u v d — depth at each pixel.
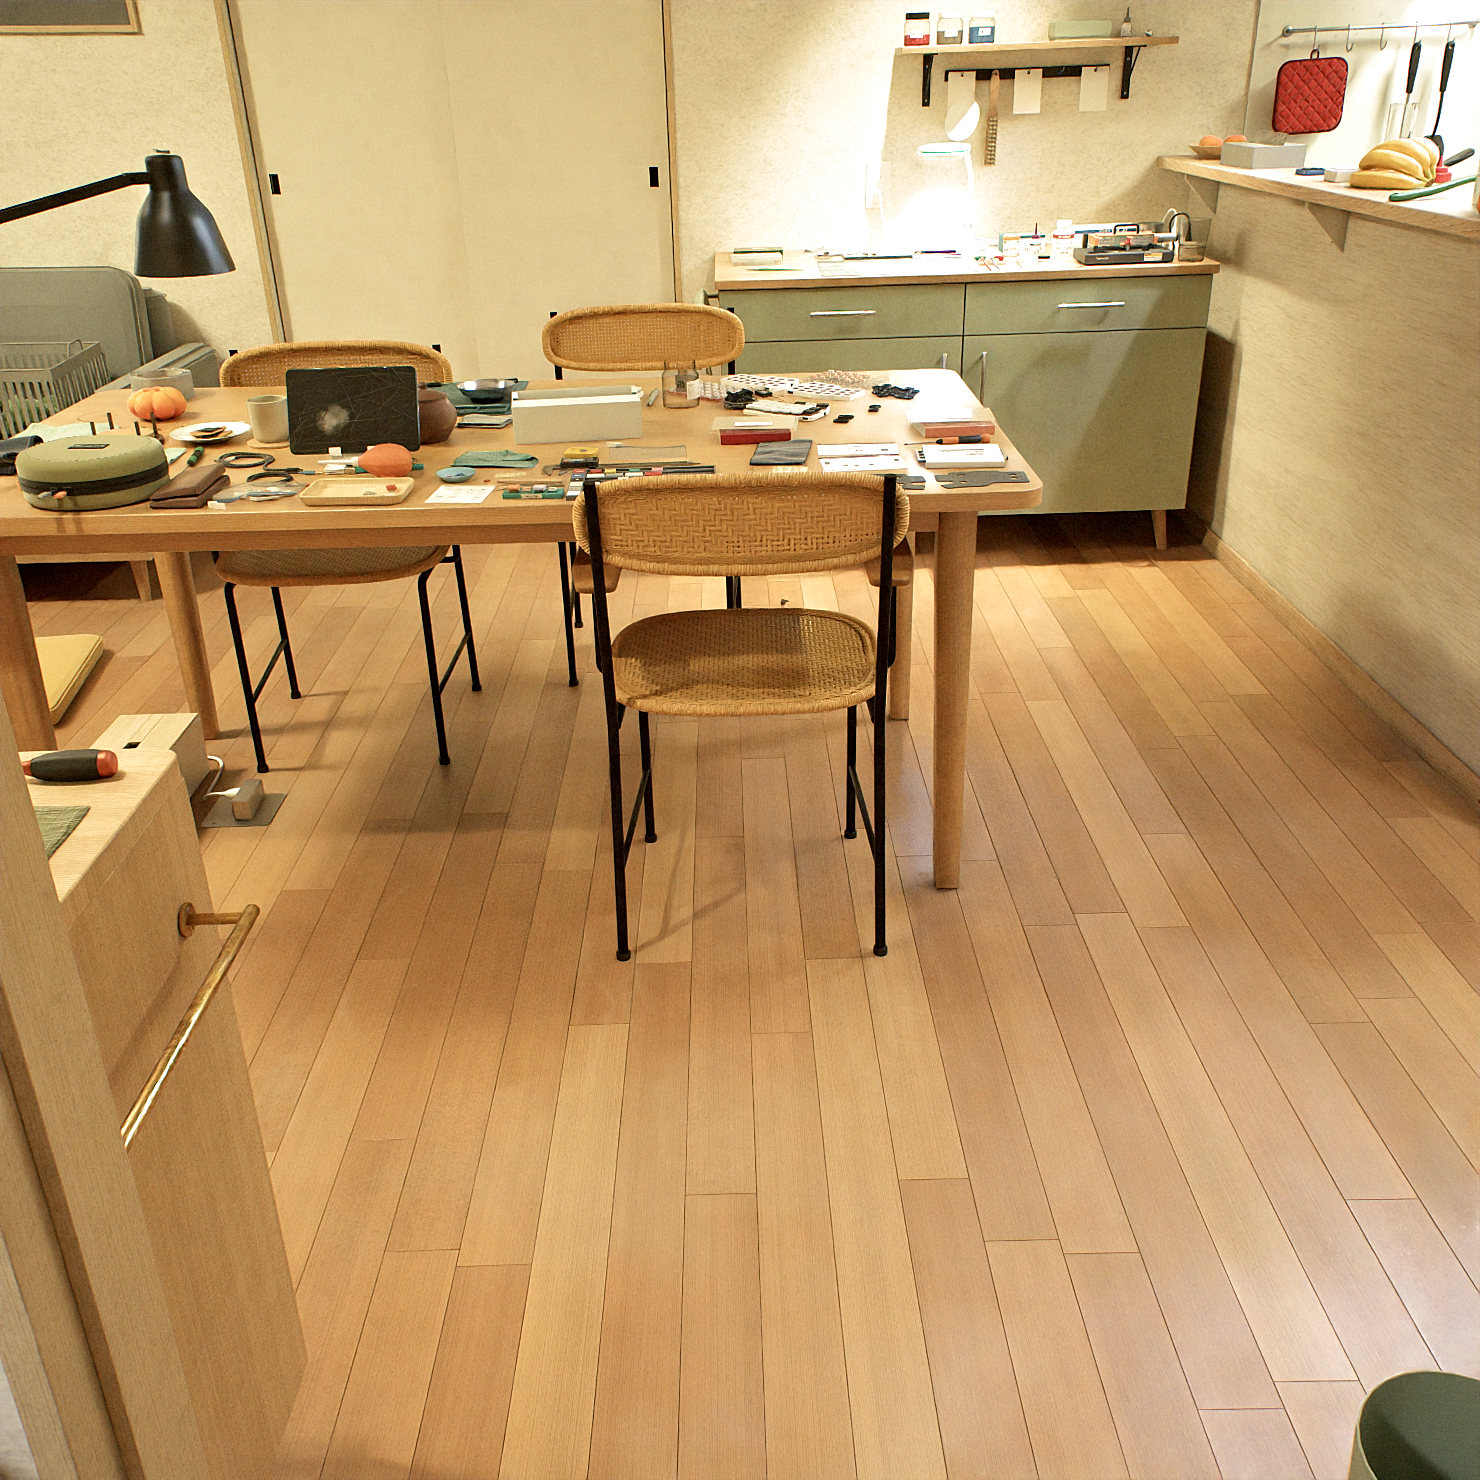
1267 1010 2.089
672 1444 1.460
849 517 1.942
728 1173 1.808
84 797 1.054
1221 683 3.169
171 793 1.102
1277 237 3.484
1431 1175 1.782
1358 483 3.069
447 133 4.081
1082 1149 1.833
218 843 2.624
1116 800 2.685
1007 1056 2.005
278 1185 1.813
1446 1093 1.918
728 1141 1.861
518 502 2.037
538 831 2.632
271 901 2.434
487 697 3.204
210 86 3.979
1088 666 3.277
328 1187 1.807
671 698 2.131
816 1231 1.716
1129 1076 1.961
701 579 3.906
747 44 3.949
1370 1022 2.060
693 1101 1.935
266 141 4.086
